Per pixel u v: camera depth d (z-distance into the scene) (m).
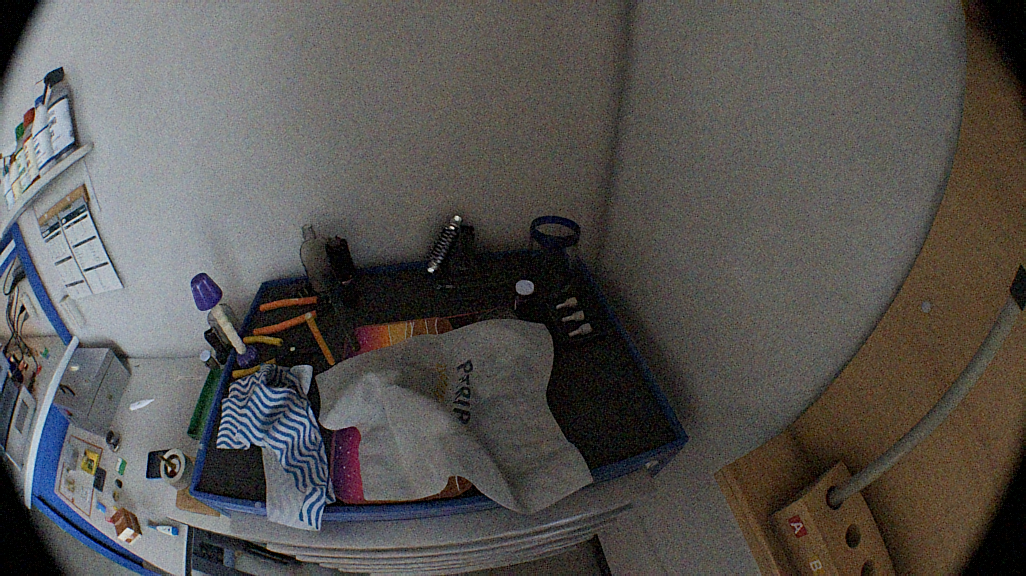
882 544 0.083
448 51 0.436
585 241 0.710
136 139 0.324
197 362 0.630
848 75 0.153
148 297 0.506
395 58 0.424
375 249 0.609
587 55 0.479
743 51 0.263
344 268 0.536
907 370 0.126
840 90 0.168
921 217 0.117
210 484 0.250
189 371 0.602
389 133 0.491
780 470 0.220
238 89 0.370
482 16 0.413
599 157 0.599
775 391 0.289
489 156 0.555
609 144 0.587
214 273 0.537
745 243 0.329
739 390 0.348
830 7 0.138
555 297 0.543
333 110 0.444
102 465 0.278
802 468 0.214
